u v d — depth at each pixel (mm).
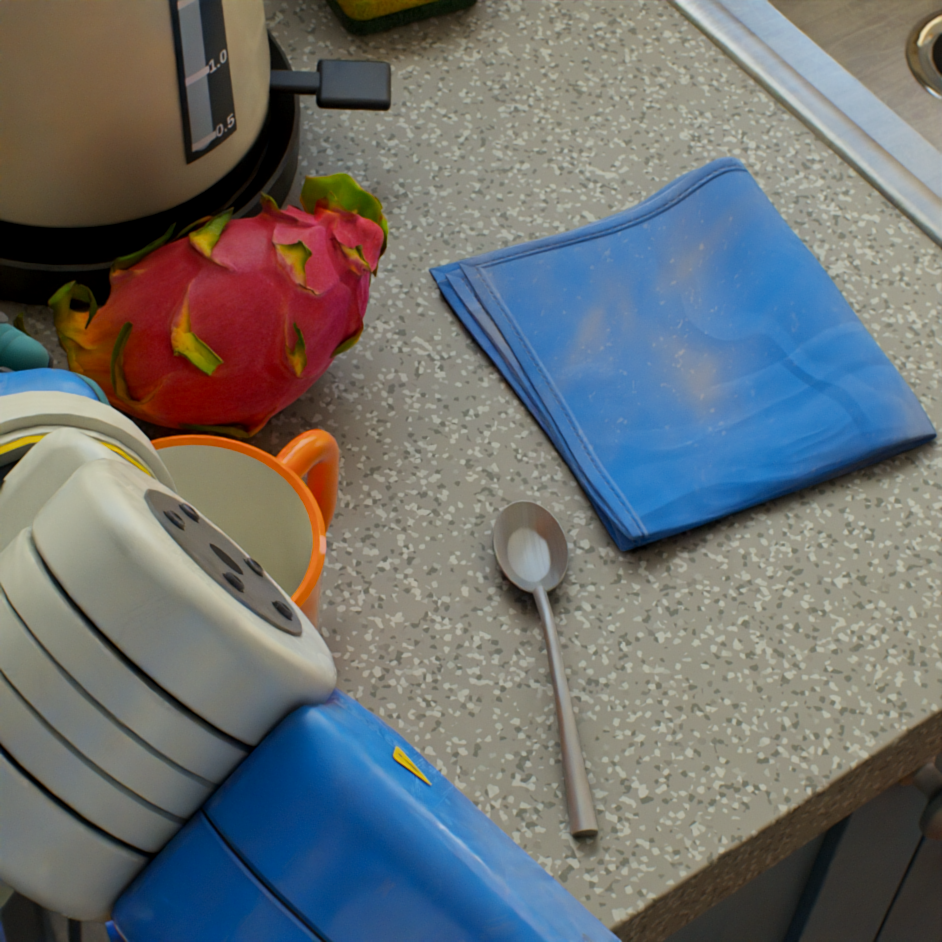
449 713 799
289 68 959
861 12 1305
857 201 969
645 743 798
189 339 812
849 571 850
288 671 452
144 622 442
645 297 918
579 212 953
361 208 858
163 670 443
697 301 919
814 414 878
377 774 453
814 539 858
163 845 461
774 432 874
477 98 990
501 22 1021
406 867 447
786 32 1028
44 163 858
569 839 772
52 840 447
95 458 500
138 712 444
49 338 889
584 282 919
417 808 454
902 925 1178
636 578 840
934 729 826
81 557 448
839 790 804
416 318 910
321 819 447
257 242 831
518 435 877
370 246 849
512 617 826
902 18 1305
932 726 822
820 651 827
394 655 812
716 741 800
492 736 795
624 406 880
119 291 833
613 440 870
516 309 906
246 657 445
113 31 823
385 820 448
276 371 828
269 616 461
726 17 1029
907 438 880
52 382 546
